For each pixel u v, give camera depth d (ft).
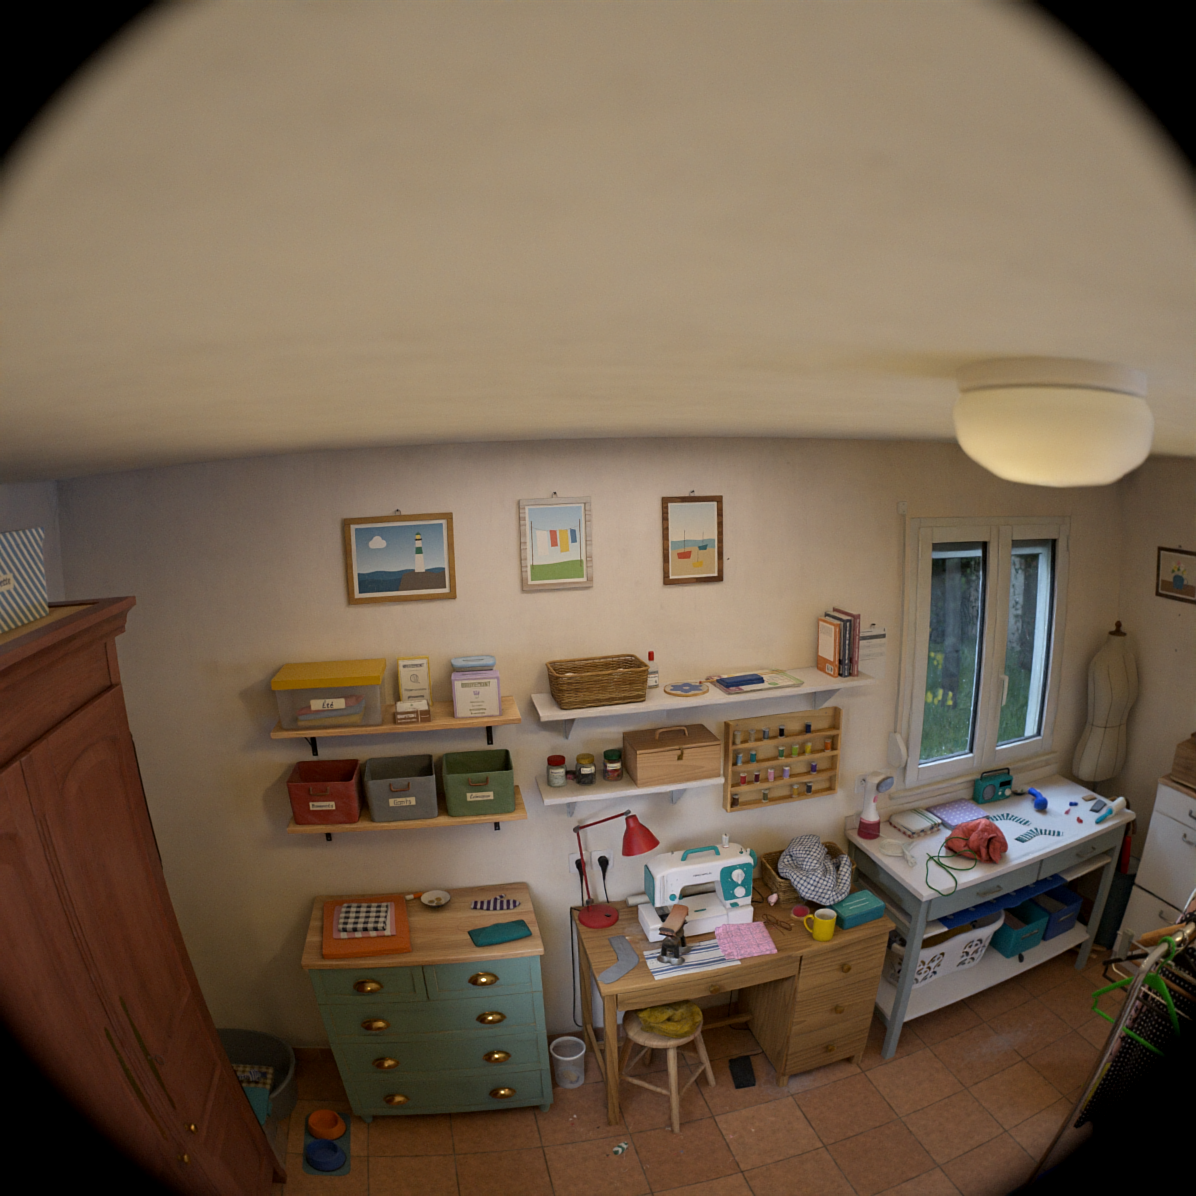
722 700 8.103
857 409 4.610
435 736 8.348
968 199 0.880
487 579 8.224
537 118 0.715
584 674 7.792
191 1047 4.919
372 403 3.544
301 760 8.064
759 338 2.166
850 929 7.916
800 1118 7.433
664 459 8.437
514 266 1.340
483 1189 6.479
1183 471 8.646
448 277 1.384
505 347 2.245
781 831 9.465
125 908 4.445
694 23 0.512
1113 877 9.326
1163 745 9.243
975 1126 6.511
